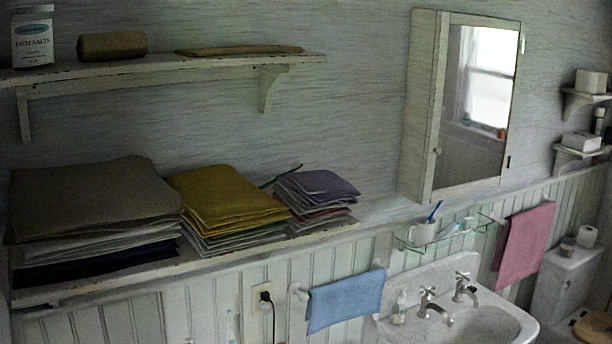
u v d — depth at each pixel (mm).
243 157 1313
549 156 2166
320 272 1590
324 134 1427
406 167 1593
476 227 1787
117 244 864
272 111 1312
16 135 980
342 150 1482
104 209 830
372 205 1627
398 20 1429
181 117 1183
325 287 1534
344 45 1359
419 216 1712
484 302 1900
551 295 2344
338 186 1106
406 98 1537
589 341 2190
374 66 1440
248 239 1000
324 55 1126
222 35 1164
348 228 1112
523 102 1909
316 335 1686
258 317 1516
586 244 2417
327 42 1327
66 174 963
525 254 2136
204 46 1150
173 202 894
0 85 778
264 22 1210
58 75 833
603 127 2435
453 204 1864
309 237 1060
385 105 1513
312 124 1394
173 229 935
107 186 924
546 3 1801
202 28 1132
